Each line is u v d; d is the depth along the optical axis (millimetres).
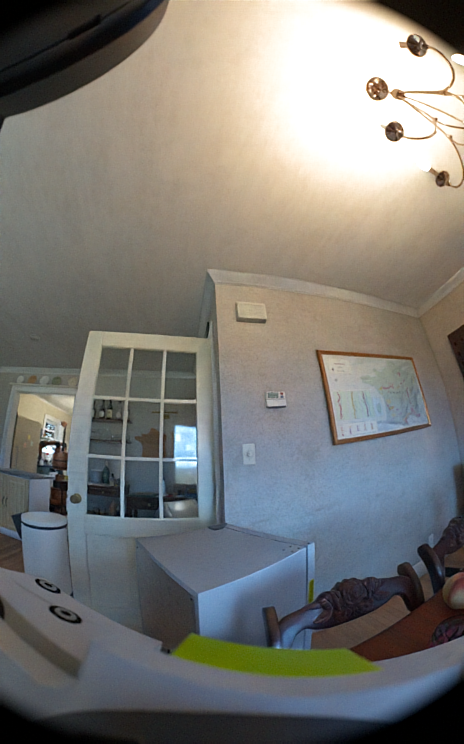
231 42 319
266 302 1604
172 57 375
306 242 1328
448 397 1538
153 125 663
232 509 1037
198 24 240
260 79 472
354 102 485
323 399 1353
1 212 857
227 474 1109
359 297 1769
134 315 2027
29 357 2650
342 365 1459
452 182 657
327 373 1414
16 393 2839
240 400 1281
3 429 2563
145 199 1034
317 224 1189
